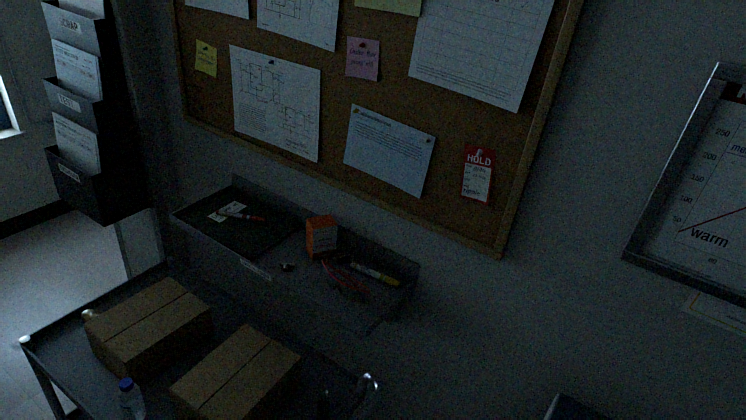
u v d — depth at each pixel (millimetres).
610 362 899
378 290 1075
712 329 767
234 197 1310
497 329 1024
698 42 623
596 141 747
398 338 1226
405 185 983
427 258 1053
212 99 1235
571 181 796
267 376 1069
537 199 844
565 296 895
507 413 1115
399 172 980
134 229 1657
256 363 1096
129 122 1337
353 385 1197
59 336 1235
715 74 617
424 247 1044
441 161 915
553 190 821
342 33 921
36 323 2309
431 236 1020
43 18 2545
